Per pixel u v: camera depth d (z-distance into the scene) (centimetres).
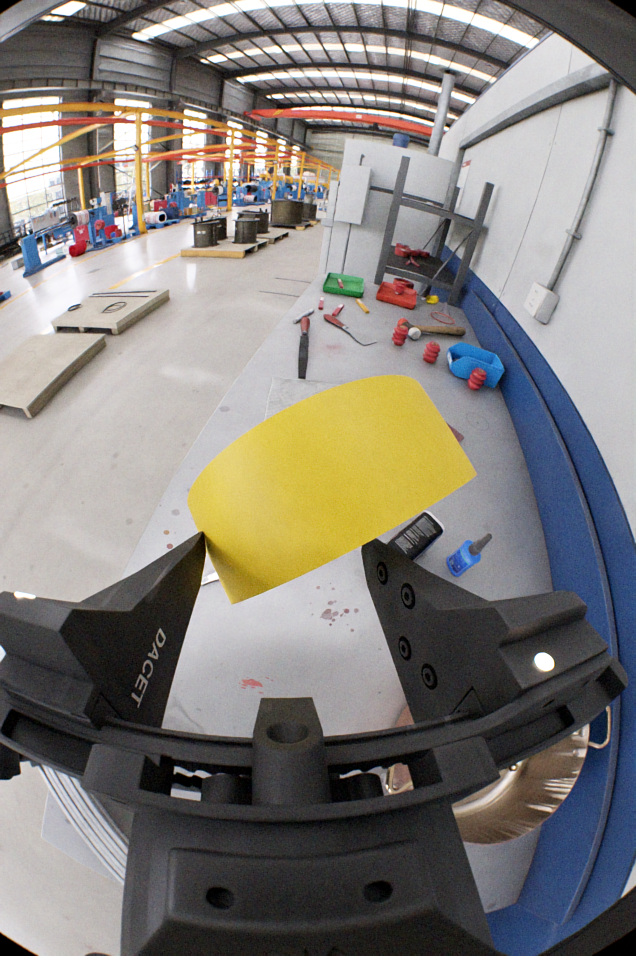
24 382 169.1
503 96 59.1
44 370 179.3
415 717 7.6
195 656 34.6
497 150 83.4
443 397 76.6
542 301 60.1
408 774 21.8
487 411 76.0
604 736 19.4
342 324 93.3
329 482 9.1
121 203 486.3
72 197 1006.7
